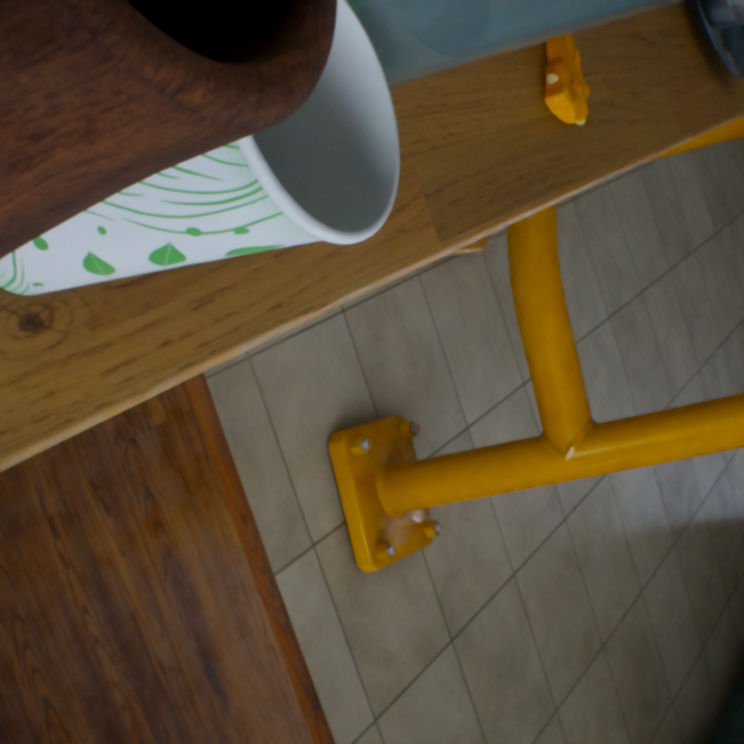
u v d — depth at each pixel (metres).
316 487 2.184
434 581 2.438
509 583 2.685
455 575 2.507
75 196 0.211
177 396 1.934
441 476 2.223
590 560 3.045
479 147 0.704
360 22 0.377
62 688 1.620
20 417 0.391
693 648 3.518
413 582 2.376
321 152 0.390
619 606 3.138
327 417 2.253
